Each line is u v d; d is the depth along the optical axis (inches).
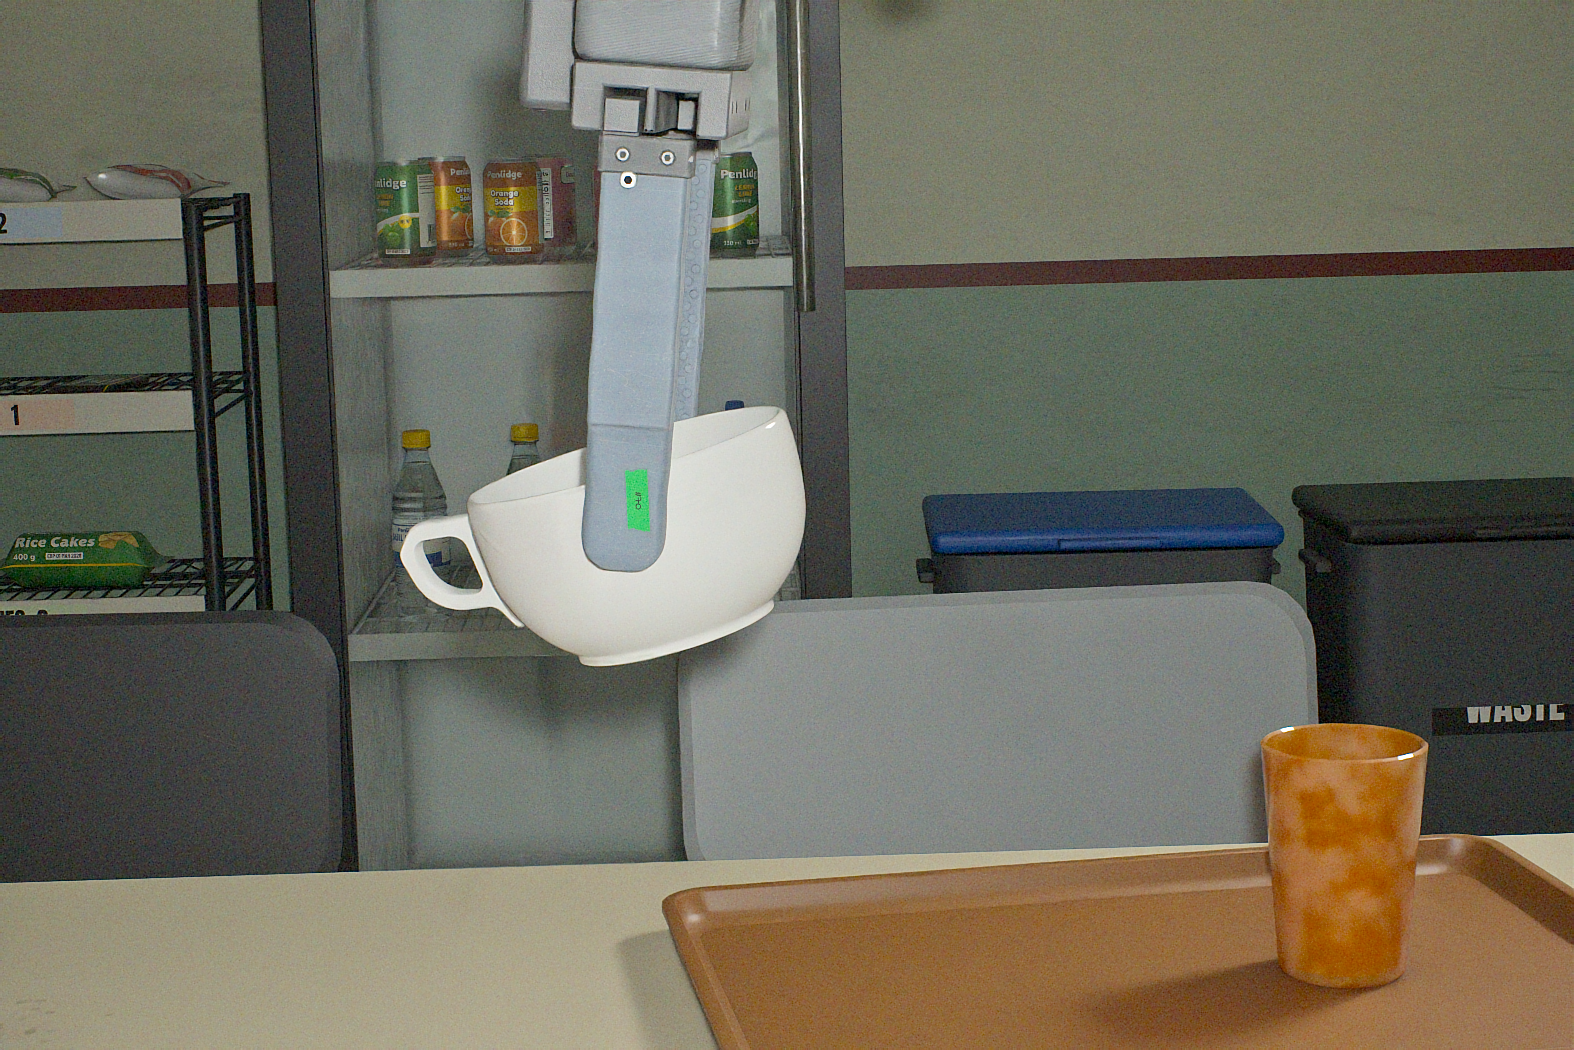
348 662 119.56
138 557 133.51
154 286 140.89
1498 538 130.95
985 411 143.05
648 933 54.04
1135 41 140.26
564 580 33.85
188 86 139.35
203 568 139.50
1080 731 73.83
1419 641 131.64
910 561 144.19
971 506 137.38
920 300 142.05
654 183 32.12
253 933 54.69
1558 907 52.73
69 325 141.09
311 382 117.36
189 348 141.44
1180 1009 48.43
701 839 72.92
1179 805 74.08
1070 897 55.02
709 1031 48.39
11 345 141.17
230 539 143.05
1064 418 143.22
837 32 115.63
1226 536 129.98
